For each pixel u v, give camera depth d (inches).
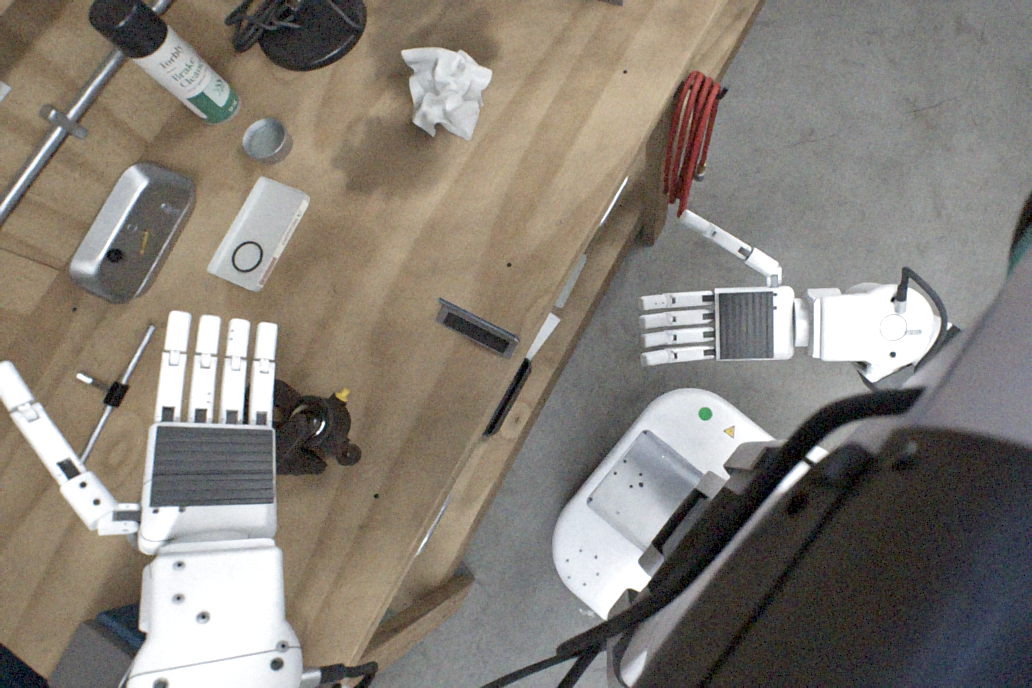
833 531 4.05
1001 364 3.96
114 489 26.52
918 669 2.78
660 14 32.24
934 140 69.57
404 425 27.12
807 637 3.42
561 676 56.47
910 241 66.55
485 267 28.86
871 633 3.09
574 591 44.68
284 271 28.97
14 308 27.85
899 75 71.75
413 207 29.67
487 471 52.74
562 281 29.07
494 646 57.19
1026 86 71.33
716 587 5.35
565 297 56.30
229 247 29.33
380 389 27.52
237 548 12.61
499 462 52.92
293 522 26.13
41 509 26.31
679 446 46.90
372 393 27.48
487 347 27.85
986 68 71.97
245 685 11.02
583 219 29.38
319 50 31.21
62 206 28.01
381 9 32.61
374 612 25.21
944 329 20.68
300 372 27.76
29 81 24.11
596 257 57.32
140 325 28.42
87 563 25.72
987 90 71.20
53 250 28.54
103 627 20.85
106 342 28.24
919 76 71.71
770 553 4.74
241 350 16.49
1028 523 2.89
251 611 11.85
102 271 29.10
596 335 64.43
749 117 70.48
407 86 31.37
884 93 71.15
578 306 56.20
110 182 29.88
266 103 31.31
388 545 25.87
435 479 26.53
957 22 73.66
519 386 51.72
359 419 27.20
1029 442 3.33
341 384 27.60
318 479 26.58
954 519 3.19
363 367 27.78
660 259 66.37
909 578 3.15
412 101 31.14
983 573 2.88
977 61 72.22
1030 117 70.27
